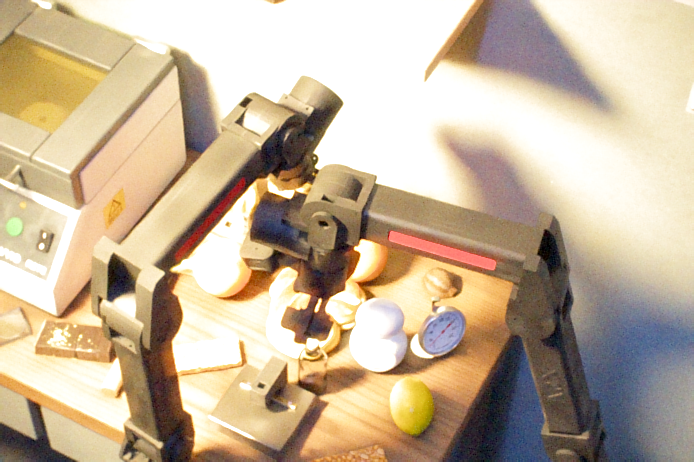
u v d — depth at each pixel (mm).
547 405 1678
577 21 1670
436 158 1961
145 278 1451
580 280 1990
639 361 2049
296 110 1620
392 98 1920
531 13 1696
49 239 1908
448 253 1532
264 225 1602
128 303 1504
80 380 1911
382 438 1862
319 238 1566
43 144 1875
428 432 1869
